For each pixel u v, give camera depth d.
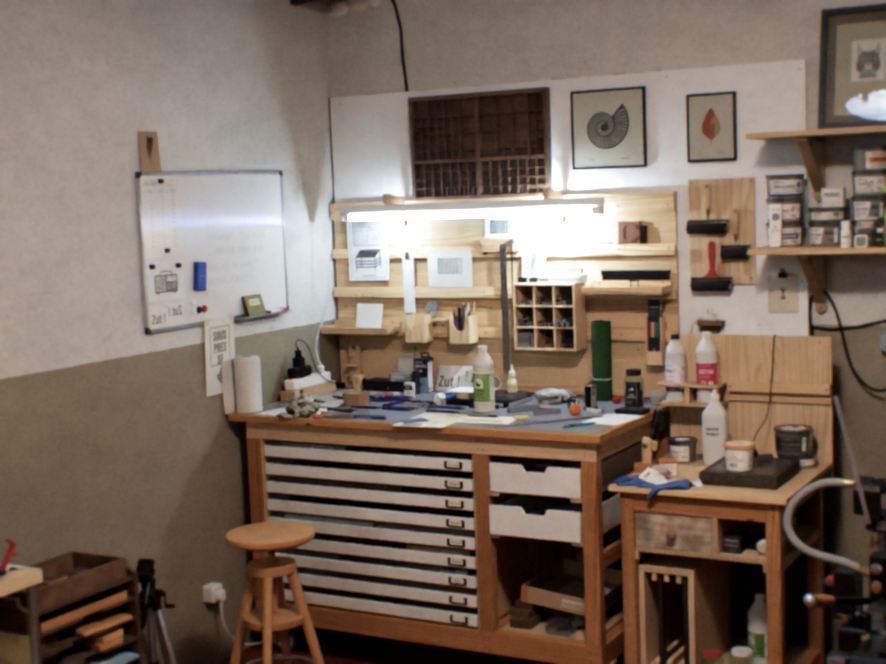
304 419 5.250
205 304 5.312
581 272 5.452
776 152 5.091
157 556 5.108
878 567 3.679
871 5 4.864
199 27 5.271
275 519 5.415
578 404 5.092
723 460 4.814
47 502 4.616
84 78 4.736
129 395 4.961
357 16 5.950
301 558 5.372
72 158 4.692
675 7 5.243
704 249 5.257
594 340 5.375
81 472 4.754
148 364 5.047
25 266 4.513
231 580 5.501
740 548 4.548
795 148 5.055
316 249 5.989
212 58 5.343
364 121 5.967
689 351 5.142
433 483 5.032
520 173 5.608
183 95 5.195
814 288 4.997
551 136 5.535
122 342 4.924
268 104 5.666
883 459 5.038
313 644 4.668
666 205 5.284
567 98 5.483
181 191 5.176
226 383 5.436
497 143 5.635
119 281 4.905
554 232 5.550
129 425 4.963
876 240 4.714
